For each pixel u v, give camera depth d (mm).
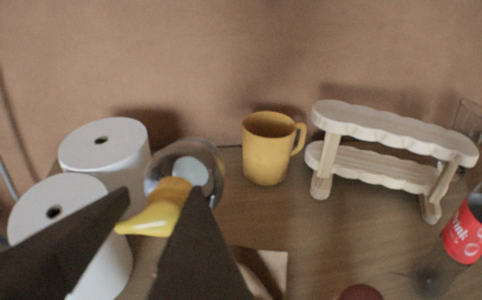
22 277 68
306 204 404
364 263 323
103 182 313
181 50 403
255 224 373
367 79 465
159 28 378
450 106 518
